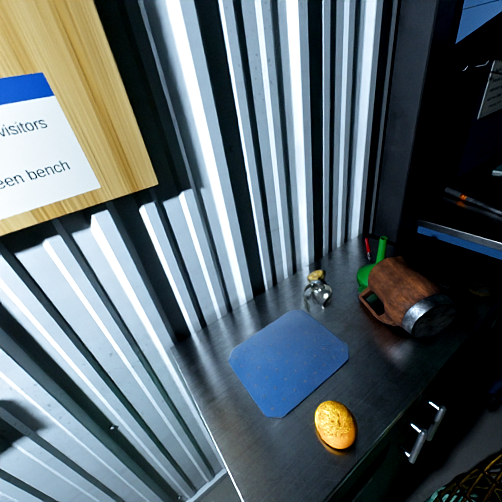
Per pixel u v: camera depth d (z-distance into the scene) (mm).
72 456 683
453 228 950
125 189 478
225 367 624
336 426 457
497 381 1141
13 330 496
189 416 890
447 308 547
